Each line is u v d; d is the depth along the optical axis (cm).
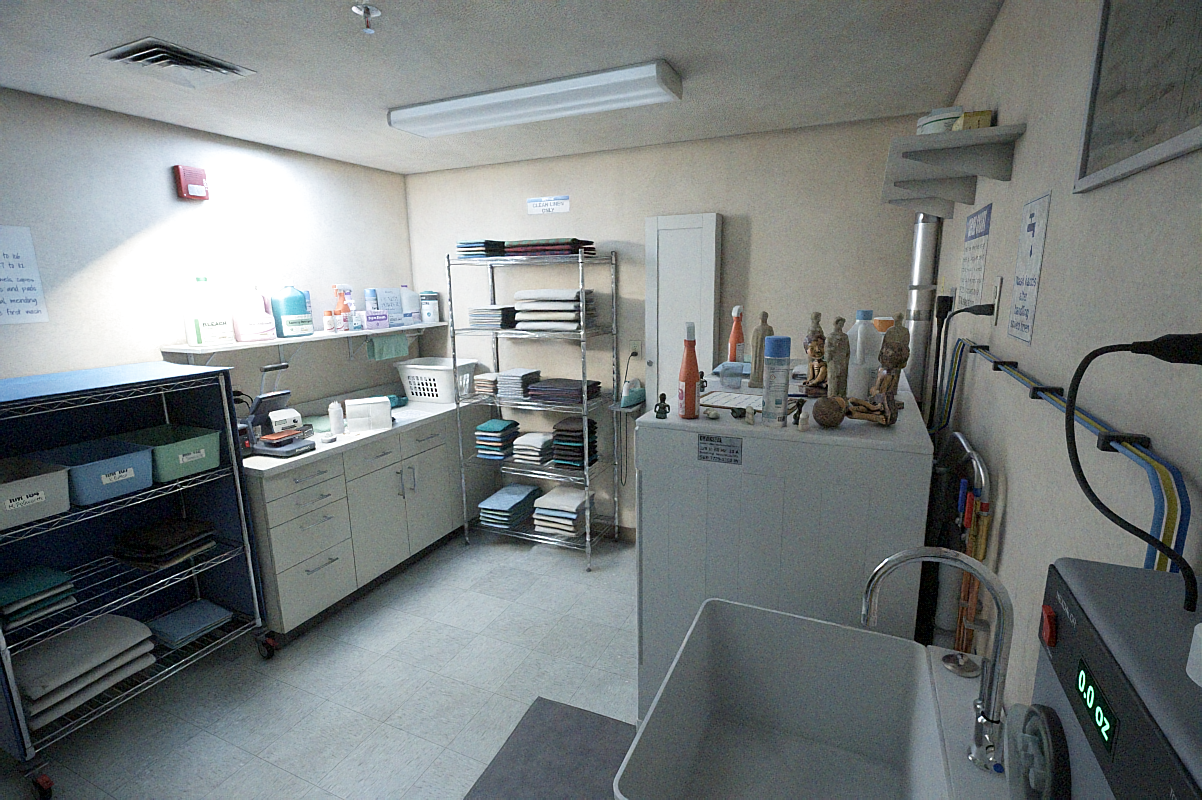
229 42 172.2
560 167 338.6
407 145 304.5
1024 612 98.5
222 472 250.3
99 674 207.9
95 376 218.1
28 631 219.5
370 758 203.4
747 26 167.2
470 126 241.2
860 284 284.0
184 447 225.8
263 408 259.8
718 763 130.8
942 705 105.6
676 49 183.0
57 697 196.6
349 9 152.8
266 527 250.0
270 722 220.9
